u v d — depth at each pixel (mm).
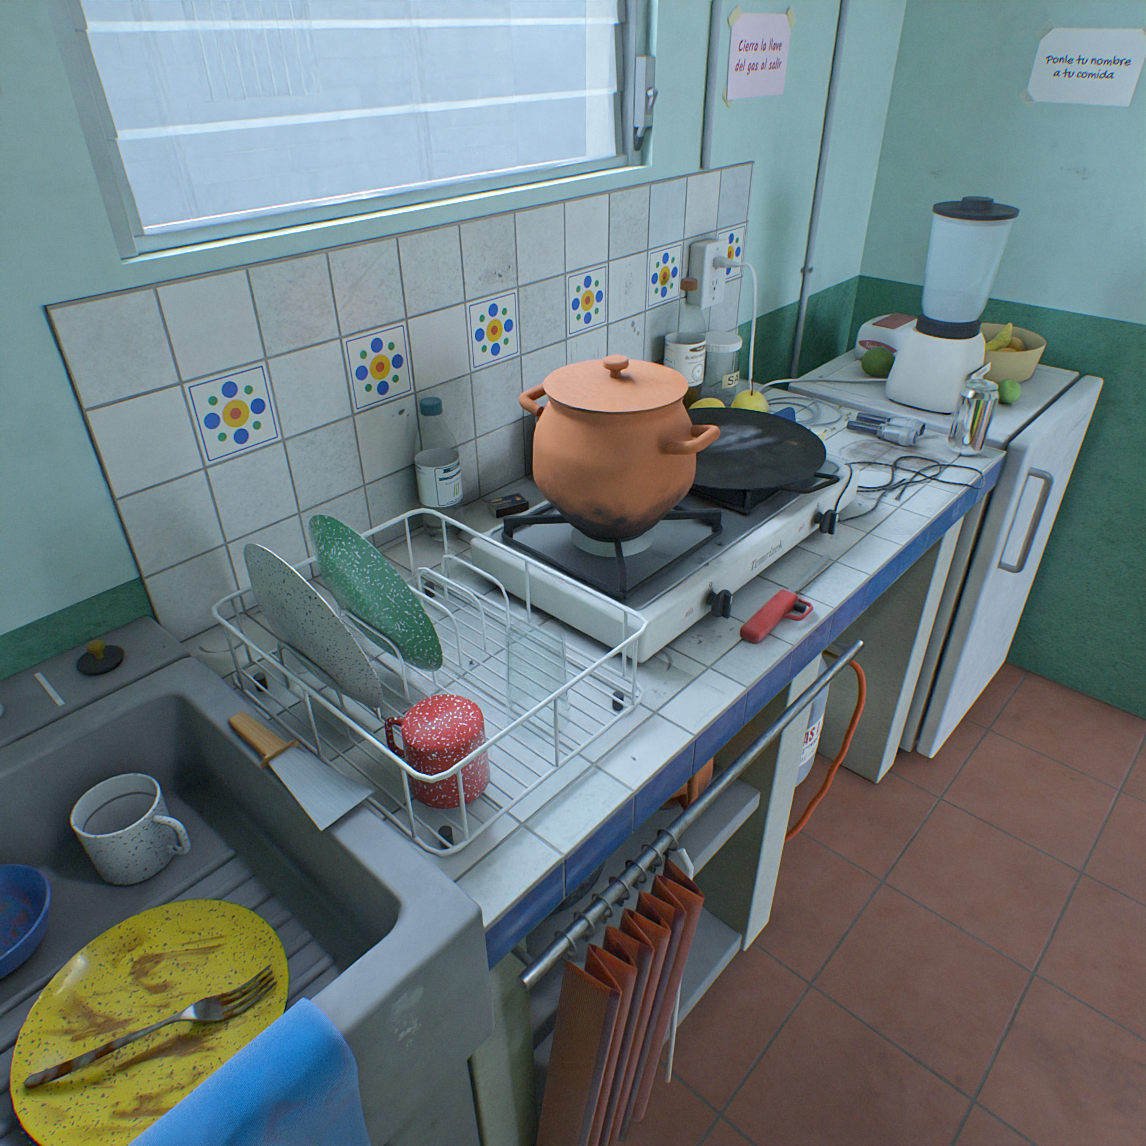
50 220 811
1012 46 1750
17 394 845
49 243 818
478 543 1148
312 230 1014
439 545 1276
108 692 915
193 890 852
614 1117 1170
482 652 1058
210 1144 535
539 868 787
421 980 649
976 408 1458
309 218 1037
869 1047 1461
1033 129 1785
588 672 837
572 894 1185
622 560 1040
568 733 936
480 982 723
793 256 1887
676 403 999
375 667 1036
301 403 1080
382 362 1150
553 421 1022
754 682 1008
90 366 878
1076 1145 1331
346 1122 623
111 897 846
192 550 1042
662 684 1004
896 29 1858
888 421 1596
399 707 975
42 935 782
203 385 975
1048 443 1613
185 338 940
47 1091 672
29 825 853
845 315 2193
